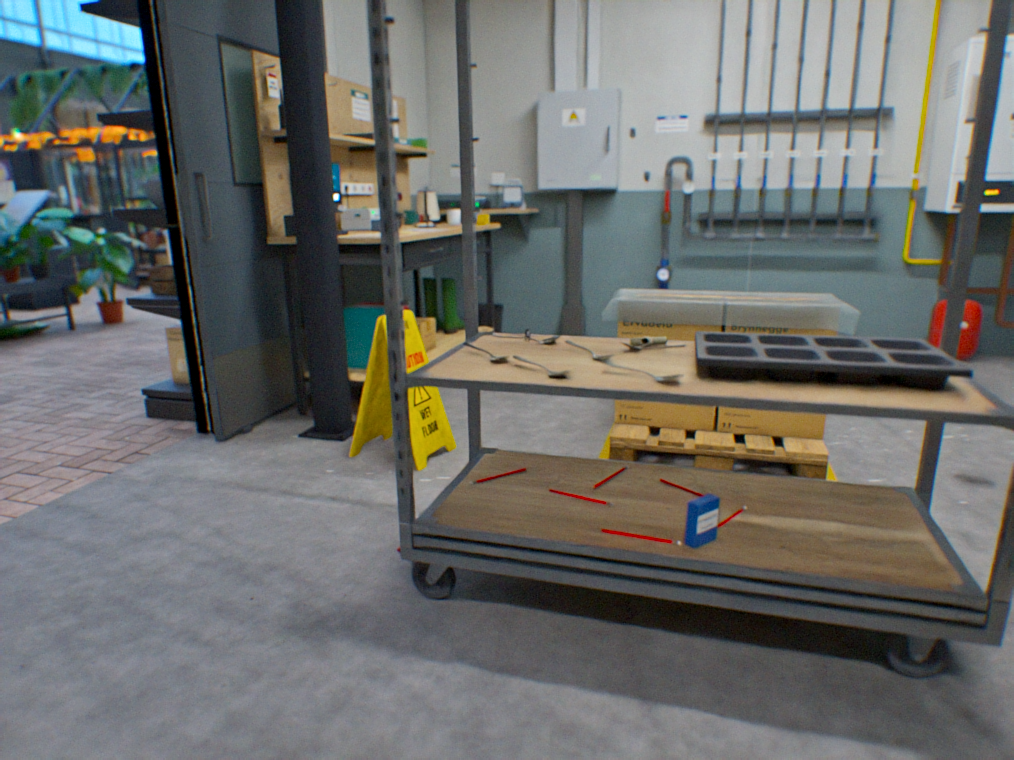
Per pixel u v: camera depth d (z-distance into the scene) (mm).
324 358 2995
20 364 4642
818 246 4540
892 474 2562
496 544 1650
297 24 2621
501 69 4847
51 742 1335
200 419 3137
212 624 1717
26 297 7004
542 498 1817
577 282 5039
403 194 4463
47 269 5649
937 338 4250
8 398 3807
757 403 1355
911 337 4517
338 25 3824
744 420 2596
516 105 4884
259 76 2982
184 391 3331
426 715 1401
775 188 4526
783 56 4303
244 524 2256
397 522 2254
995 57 1504
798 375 1463
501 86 4880
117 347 5151
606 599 1800
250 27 3006
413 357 2749
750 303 2490
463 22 1832
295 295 3261
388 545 2104
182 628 1702
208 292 2870
